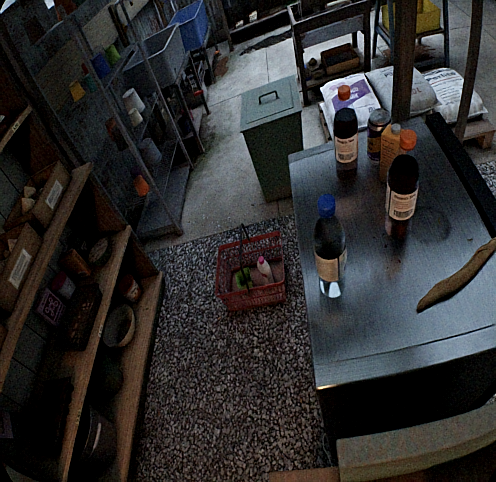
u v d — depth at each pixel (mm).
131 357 1632
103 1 2388
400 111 1212
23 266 992
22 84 1471
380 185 712
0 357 808
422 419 721
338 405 576
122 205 2159
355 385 495
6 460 723
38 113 1505
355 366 504
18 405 1122
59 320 1387
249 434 1301
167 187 2574
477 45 1239
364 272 599
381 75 1947
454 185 635
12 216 1176
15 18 1400
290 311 1584
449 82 1833
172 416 1464
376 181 723
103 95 1509
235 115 3001
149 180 1896
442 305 505
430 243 581
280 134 1723
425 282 541
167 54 2277
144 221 2406
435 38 2643
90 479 1292
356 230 663
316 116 2511
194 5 3761
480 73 2140
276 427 1282
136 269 1897
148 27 3256
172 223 2159
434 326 491
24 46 1494
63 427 1052
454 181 641
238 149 2629
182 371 1595
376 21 2476
